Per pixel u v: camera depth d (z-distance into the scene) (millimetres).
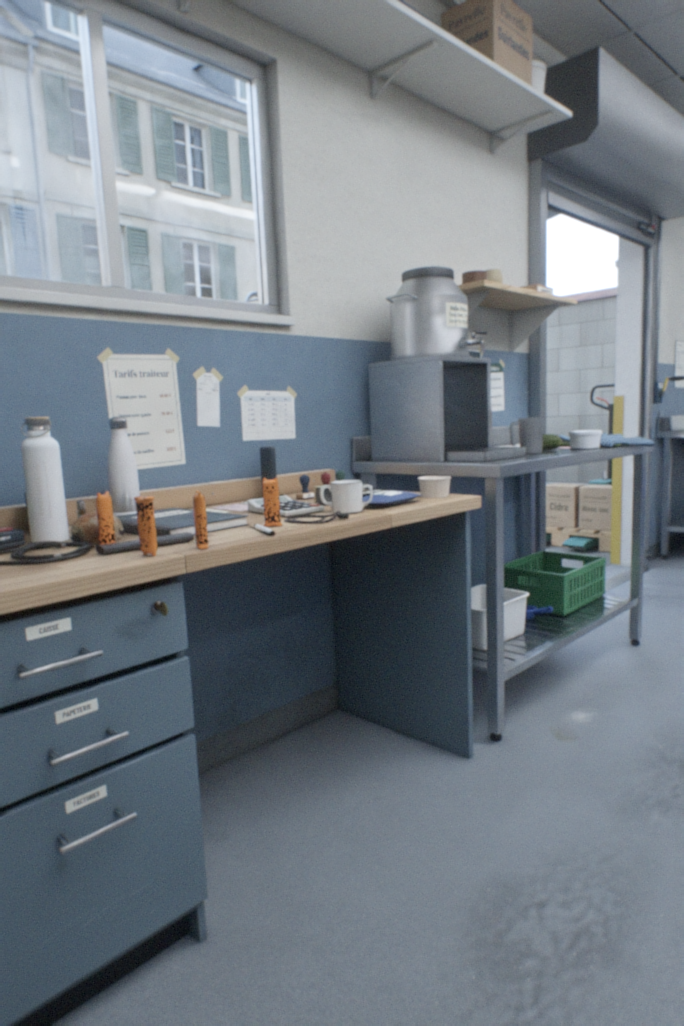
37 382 1582
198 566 1233
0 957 1048
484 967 1264
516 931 1348
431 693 2093
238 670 2077
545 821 1703
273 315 2038
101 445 1706
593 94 2797
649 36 3078
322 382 2239
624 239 3760
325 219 2193
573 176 3271
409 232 2497
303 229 2129
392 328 2269
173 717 1242
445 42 2118
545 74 2673
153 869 1236
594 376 9033
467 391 2379
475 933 1347
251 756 2096
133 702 1180
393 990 1221
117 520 1400
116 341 1714
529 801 1793
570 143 2890
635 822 1684
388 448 2303
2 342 1521
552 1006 1175
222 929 1385
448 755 2052
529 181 3058
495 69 2299
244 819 1766
